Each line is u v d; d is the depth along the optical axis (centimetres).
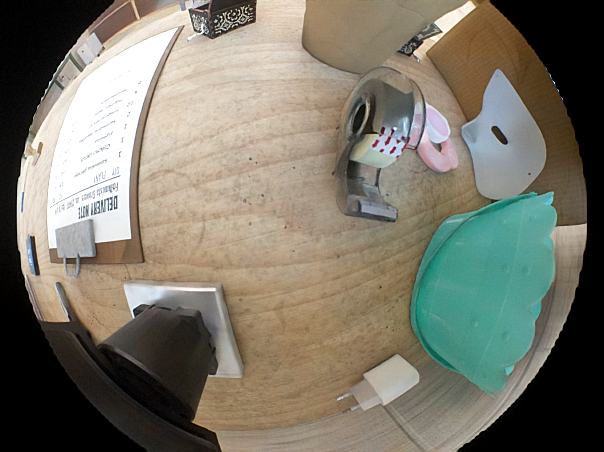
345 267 12.5
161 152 10.3
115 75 8.2
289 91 12.6
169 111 10.5
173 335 6.0
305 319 11.7
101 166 8.4
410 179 14.3
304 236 12.1
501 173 14.0
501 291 5.2
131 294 7.8
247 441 7.6
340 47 10.7
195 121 10.9
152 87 9.7
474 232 9.7
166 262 10.0
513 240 5.7
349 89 13.7
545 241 6.0
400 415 8.5
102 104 8.0
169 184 10.4
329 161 12.8
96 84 7.3
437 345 9.4
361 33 8.4
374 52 10.4
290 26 13.3
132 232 9.2
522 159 10.2
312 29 10.0
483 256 7.7
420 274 13.4
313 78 13.1
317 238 12.3
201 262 10.6
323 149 12.7
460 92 17.1
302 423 10.7
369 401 8.8
